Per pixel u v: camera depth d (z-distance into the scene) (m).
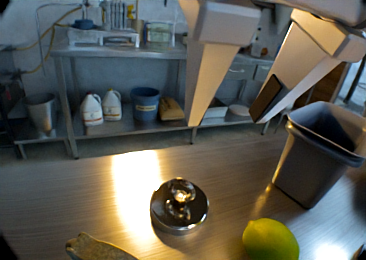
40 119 1.360
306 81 0.086
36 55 1.531
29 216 0.230
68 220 0.239
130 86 2.018
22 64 1.517
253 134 2.237
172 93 2.247
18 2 1.251
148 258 0.215
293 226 0.275
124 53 1.198
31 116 1.329
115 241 0.227
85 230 0.232
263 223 0.213
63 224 0.232
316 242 0.252
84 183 0.298
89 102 1.486
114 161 0.352
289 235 0.199
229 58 0.066
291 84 0.091
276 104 0.103
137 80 2.012
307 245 0.247
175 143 1.879
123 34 1.304
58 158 1.478
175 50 1.445
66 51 1.062
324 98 2.162
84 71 1.768
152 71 2.021
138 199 0.288
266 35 2.301
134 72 1.956
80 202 0.267
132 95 1.632
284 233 0.199
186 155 0.395
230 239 0.249
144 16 1.714
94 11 1.540
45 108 1.343
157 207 0.260
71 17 1.494
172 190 0.267
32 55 1.517
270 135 0.516
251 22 0.051
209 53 0.063
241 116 2.114
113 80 1.919
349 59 0.069
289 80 0.092
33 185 0.275
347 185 0.368
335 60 0.075
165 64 2.034
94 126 1.567
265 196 0.324
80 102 1.844
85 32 1.204
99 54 1.144
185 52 1.421
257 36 2.116
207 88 0.080
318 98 2.235
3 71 1.185
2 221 0.210
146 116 1.695
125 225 0.248
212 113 1.948
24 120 1.598
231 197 0.314
